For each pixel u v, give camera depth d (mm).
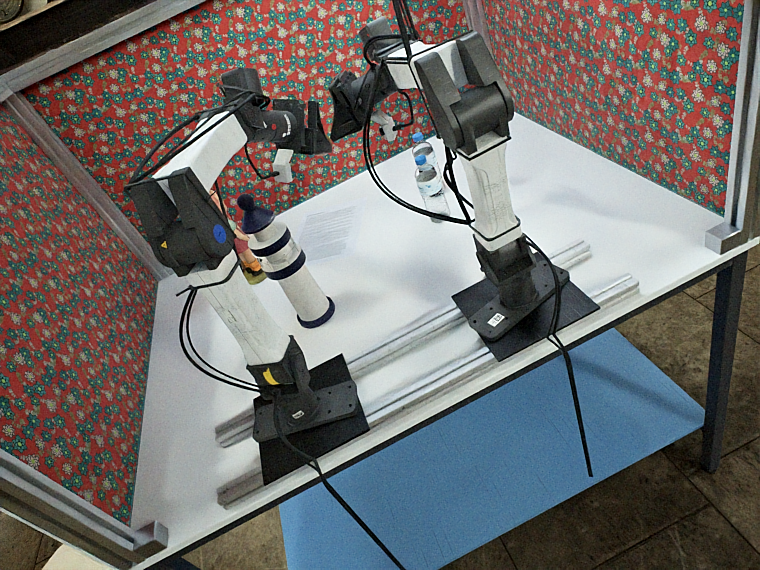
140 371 1188
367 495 1478
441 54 659
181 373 1169
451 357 916
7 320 856
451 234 1193
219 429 949
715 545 1287
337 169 1577
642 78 955
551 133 1371
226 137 764
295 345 836
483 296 951
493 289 955
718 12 742
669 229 958
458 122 644
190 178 640
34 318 924
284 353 800
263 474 828
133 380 1139
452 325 965
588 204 1096
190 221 646
